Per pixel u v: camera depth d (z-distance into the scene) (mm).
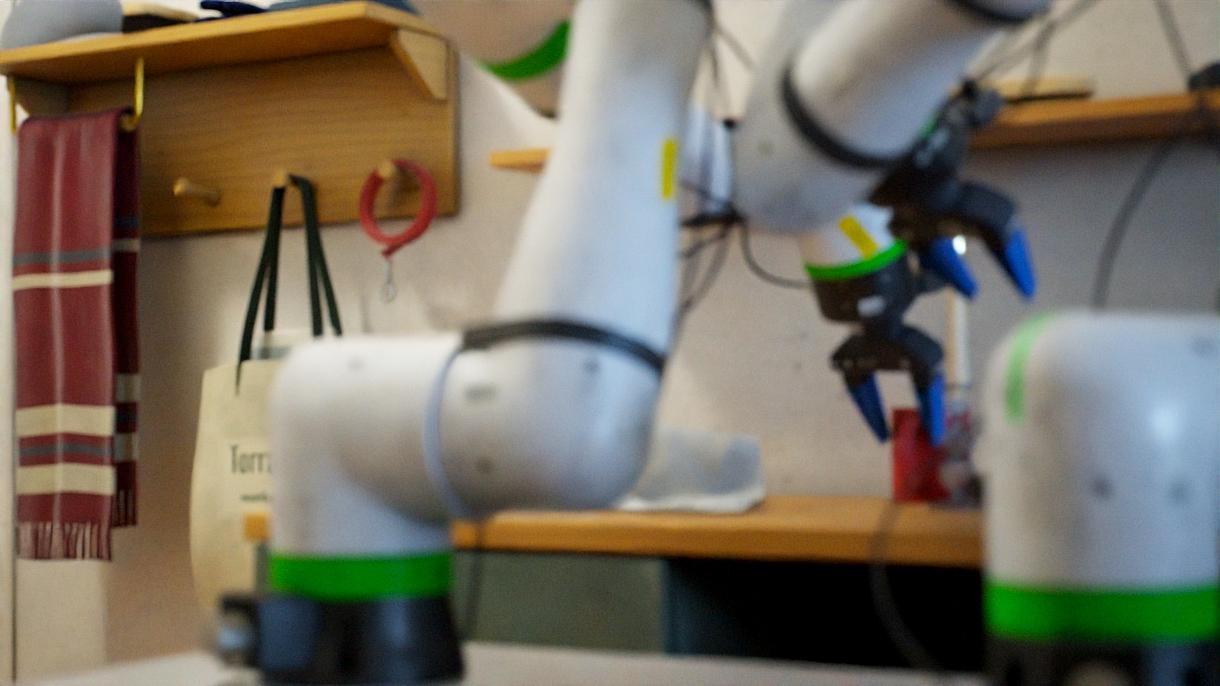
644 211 1387
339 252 2538
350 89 2512
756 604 1883
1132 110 1859
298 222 2550
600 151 1399
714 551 1701
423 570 1432
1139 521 1117
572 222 1375
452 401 1362
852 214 1843
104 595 2731
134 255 2569
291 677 1410
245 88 2599
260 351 2521
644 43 1427
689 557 1766
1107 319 1159
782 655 1930
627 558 1747
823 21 1473
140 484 2701
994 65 2104
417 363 1391
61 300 2576
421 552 1437
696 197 1864
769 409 2229
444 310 2454
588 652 1597
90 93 2738
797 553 1662
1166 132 1985
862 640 2105
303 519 1420
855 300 1880
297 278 2572
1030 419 1142
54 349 2595
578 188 1388
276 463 1444
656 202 1398
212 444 2505
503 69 1654
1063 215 2064
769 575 1909
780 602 1929
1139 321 1168
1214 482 1143
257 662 1386
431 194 2395
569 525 1774
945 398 2124
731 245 2257
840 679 1429
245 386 2487
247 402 2483
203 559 2505
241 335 2496
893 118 1343
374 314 2508
